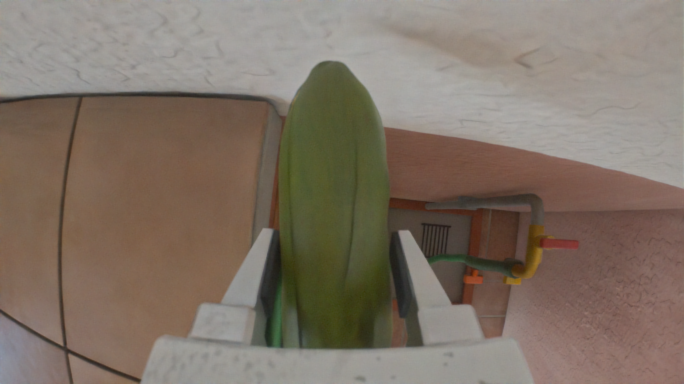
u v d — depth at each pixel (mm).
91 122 186
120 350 176
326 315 79
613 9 63
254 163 189
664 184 259
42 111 184
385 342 84
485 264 521
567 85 120
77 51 121
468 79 138
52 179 181
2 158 179
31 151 181
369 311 82
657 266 460
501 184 463
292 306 82
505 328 1069
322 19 105
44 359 169
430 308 68
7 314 173
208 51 133
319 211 80
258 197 197
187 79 170
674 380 319
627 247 565
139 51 130
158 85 180
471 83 142
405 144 289
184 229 184
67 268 178
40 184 180
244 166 189
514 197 503
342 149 81
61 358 171
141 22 103
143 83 175
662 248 454
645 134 145
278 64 147
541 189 457
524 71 118
